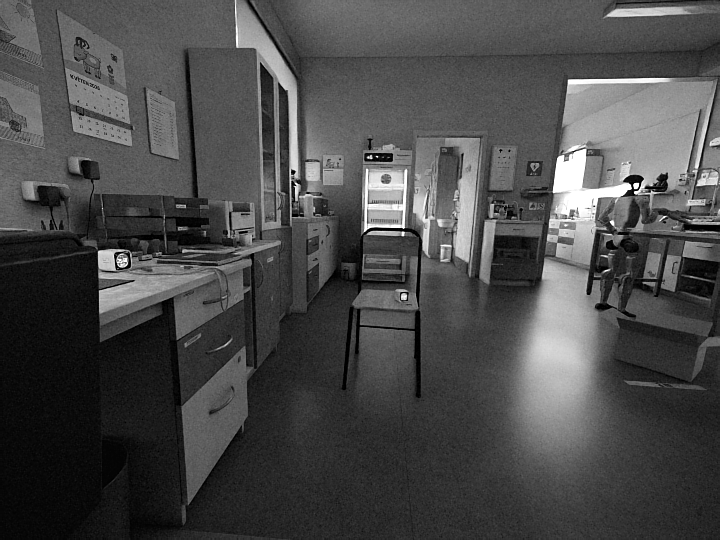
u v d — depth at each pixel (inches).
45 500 15.77
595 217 217.09
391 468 47.21
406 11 134.20
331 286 158.83
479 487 44.42
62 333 15.59
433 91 174.28
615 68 166.20
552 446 52.70
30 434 14.56
